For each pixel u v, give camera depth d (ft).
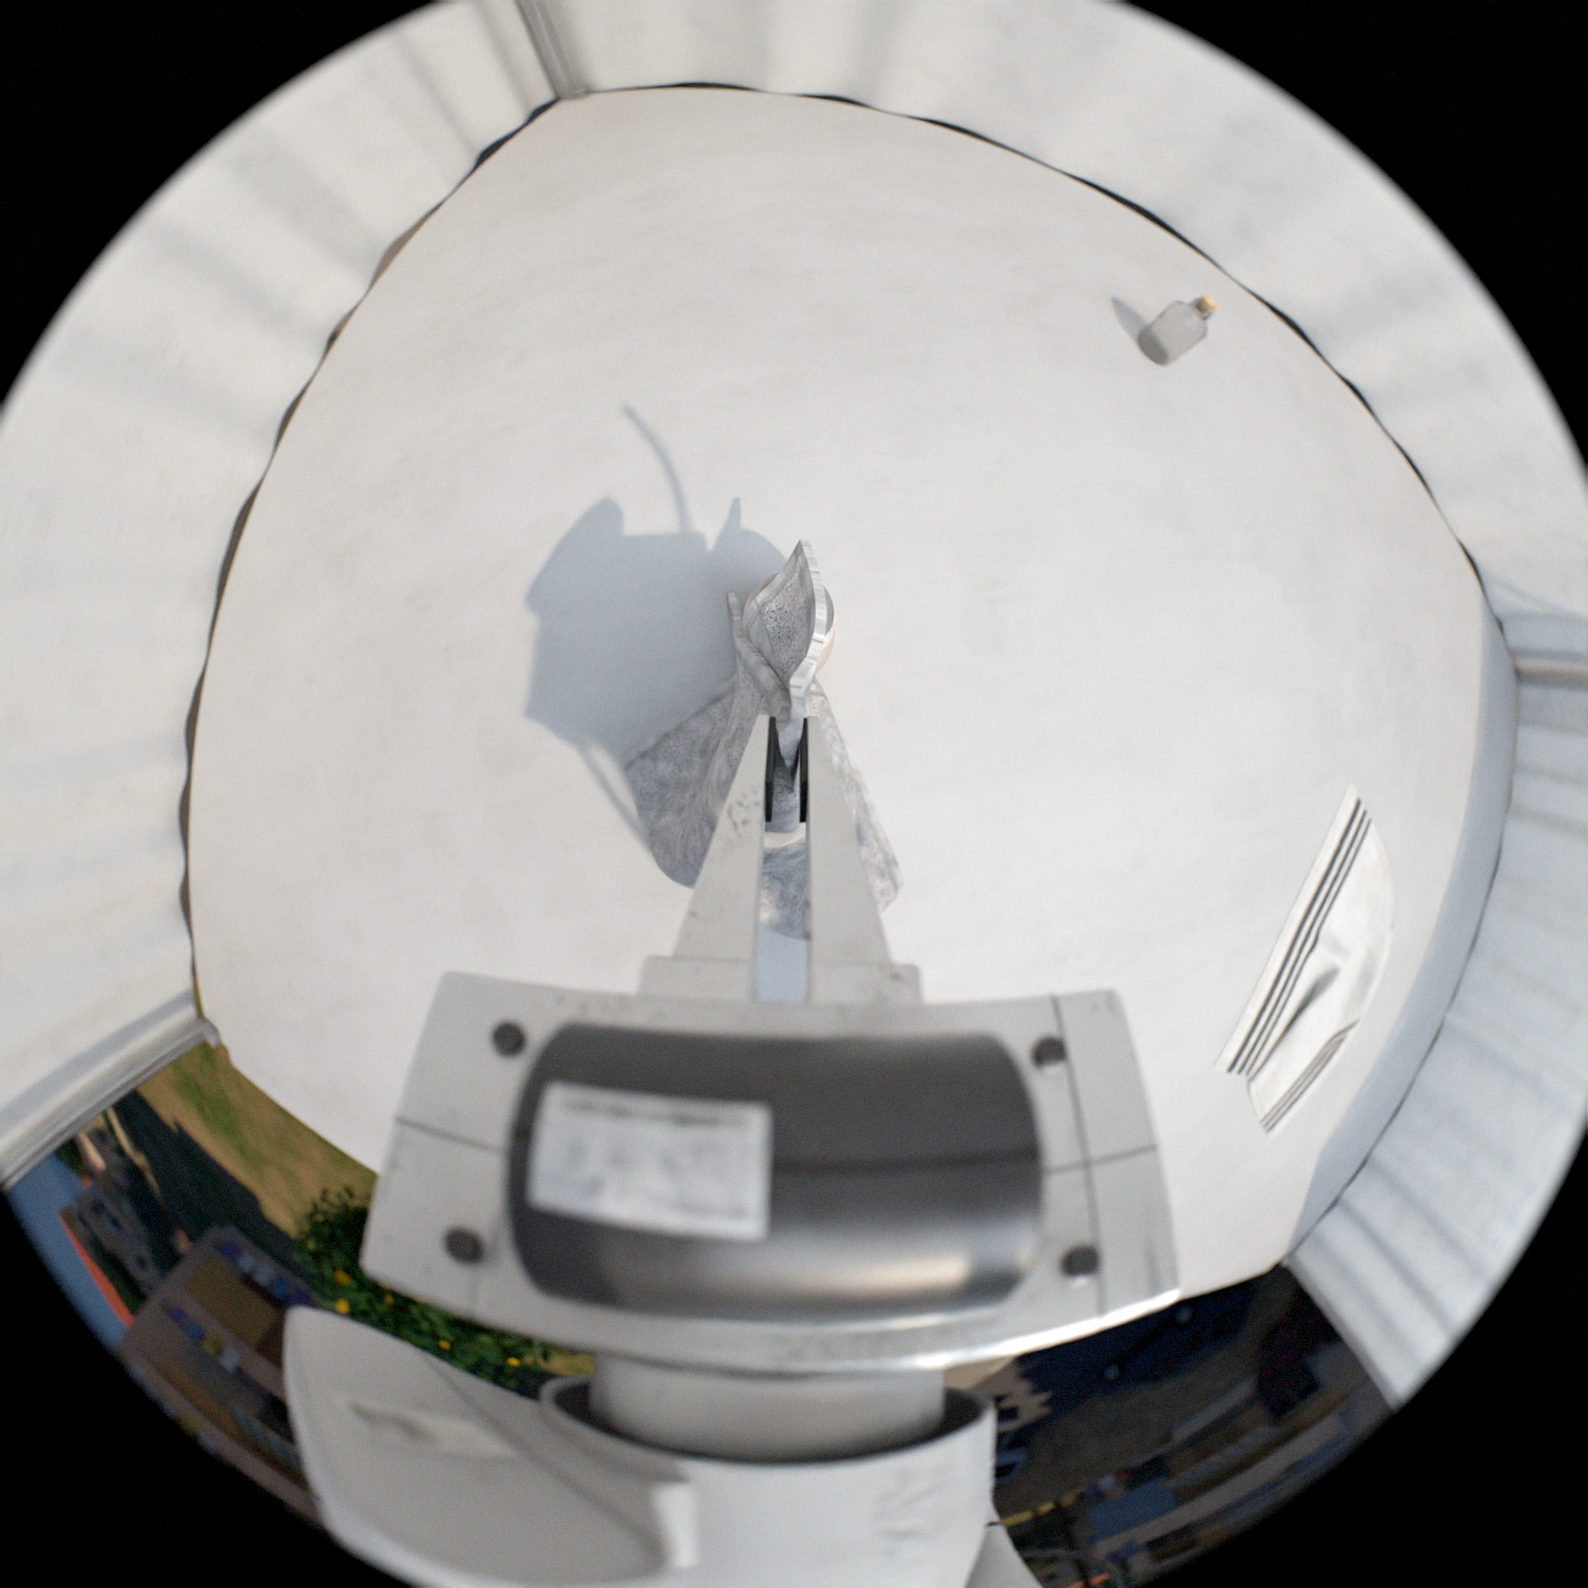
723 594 1.160
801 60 0.626
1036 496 1.123
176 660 1.009
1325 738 1.204
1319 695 1.185
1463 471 0.707
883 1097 0.198
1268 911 1.281
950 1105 0.193
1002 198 0.945
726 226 0.990
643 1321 0.166
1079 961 1.287
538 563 1.143
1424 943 1.342
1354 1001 1.304
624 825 1.229
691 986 0.352
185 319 0.377
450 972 0.299
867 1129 0.186
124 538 0.626
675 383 1.080
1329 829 1.245
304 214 0.466
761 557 1.149
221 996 1.322
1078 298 1.016
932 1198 0.166
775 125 0.885
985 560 1.148
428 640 1.163
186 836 3.957
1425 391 0.592
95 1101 0.569
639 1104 0.191
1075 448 1.100
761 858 0.508
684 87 0.871
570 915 1.259
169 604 0.909
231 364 0.674
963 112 0.775
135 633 0.796
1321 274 0.582
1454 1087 1.125
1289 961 1.307
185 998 1.281
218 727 1.180
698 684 1.187
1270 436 1.060
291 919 1.269
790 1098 0.198
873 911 0.414
